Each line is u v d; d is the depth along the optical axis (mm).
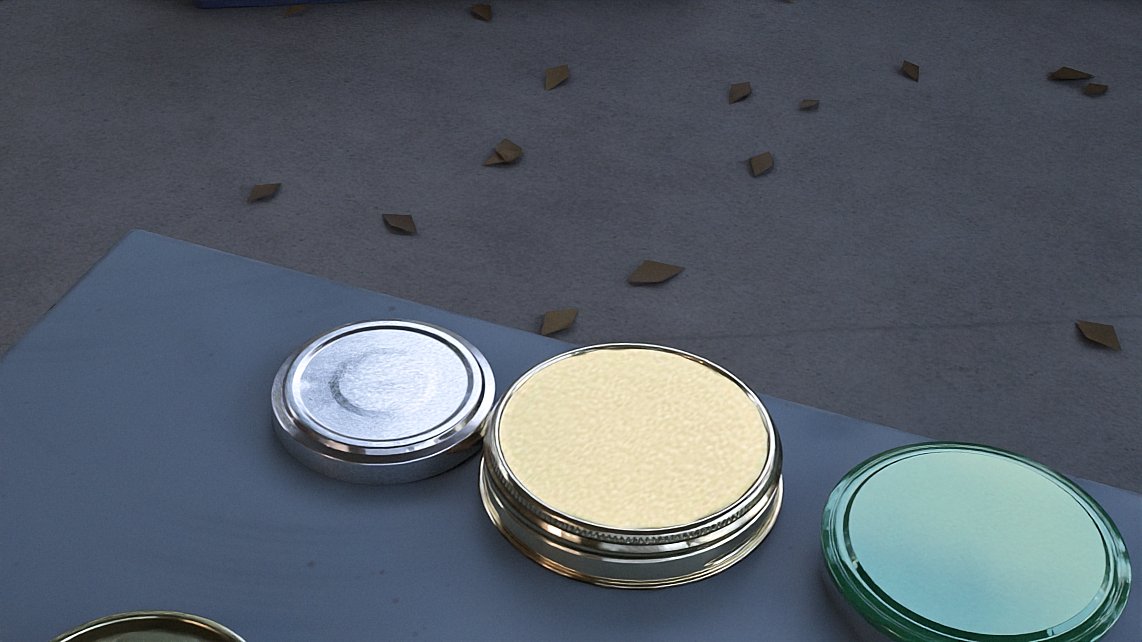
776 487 498
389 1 1346
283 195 1139
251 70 1260
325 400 523
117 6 1329
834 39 1318
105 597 474
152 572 482
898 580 468
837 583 470
